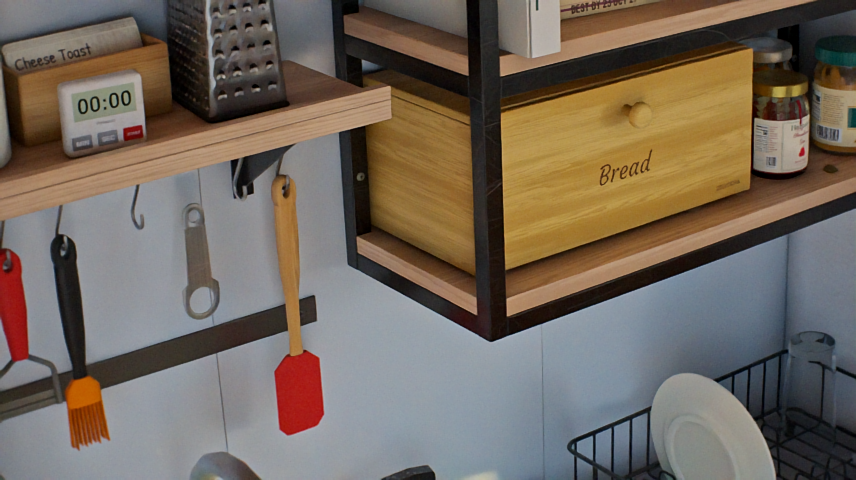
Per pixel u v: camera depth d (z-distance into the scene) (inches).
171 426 63.09
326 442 67.98
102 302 59.85
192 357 62.69
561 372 75.21
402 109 61.94
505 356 72.83
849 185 69.39
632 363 77.94
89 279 59.28
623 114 62.32
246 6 57.34
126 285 60.30
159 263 60.94
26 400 56.13
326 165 64.42
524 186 60.39
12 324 54.77
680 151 64.87
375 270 64.46
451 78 57.20
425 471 67.91
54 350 59.10
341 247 65.88
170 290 61.53
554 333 74.29
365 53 61.34
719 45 66.17
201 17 54.31
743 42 74.32
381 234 65.13
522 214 60.69
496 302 58.76
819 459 80.52
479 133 56.60
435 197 61.52
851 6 66.48
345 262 66.19
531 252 61.45
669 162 64.65
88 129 51.97
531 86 57.16
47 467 60.10
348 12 62.14
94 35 55.82
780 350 84.59
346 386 67.86
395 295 68.18
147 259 60.58
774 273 82.63
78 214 58.33
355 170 64.25
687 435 71.62
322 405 64.24
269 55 55.54
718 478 70.75
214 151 53.11
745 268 81.14
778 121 68.30
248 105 55.54
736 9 62.39
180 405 63.11
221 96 54.89
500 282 58.62
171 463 63.52
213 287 59.70
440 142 60.39
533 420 74.94
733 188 67.34
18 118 53.32
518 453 74.92
